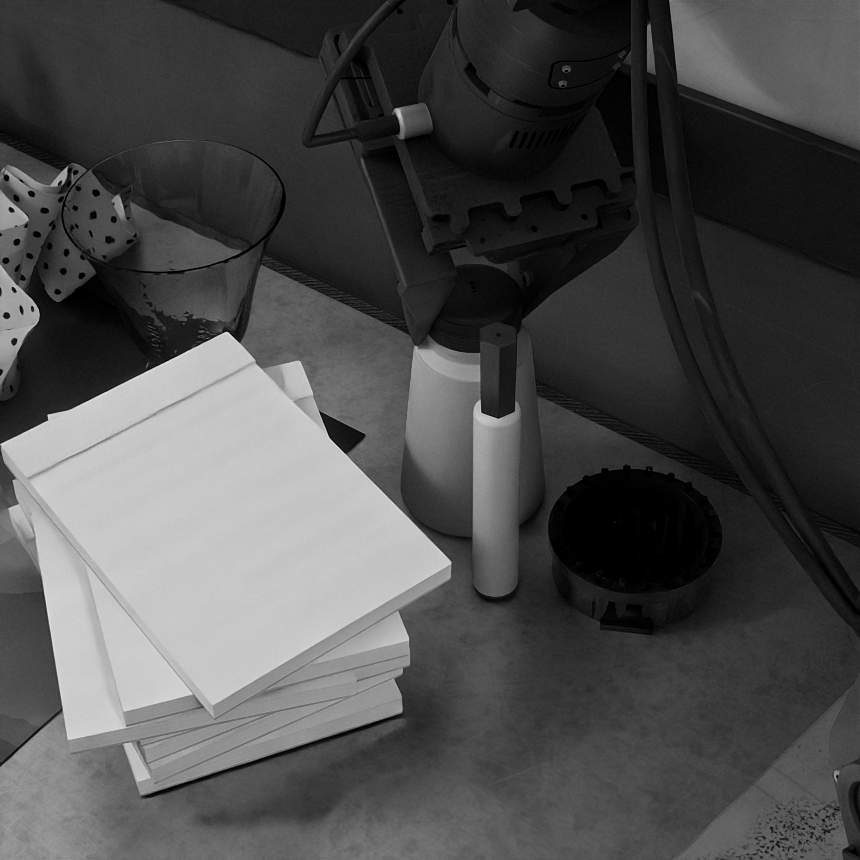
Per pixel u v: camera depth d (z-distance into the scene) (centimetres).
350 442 81.7
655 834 66.6
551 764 68.9
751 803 65.2
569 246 67.4
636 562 73.5
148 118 91.8
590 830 66.7
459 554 76.8
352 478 70.0
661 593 72.1
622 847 66.2
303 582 66.6
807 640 73.1
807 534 49.3
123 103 92.3
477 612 74.5
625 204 67.2
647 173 48.3
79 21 90.7
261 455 70.7
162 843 66.6
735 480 79.7
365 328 87.5
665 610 73.2
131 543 67.6
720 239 73.1
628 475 76.8
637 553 76.0
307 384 74.6
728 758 69.0
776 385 75.8
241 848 66.4
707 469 80.2
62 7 90.9
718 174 70.3
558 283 71.6
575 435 81.9
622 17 56.2
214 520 68.5
